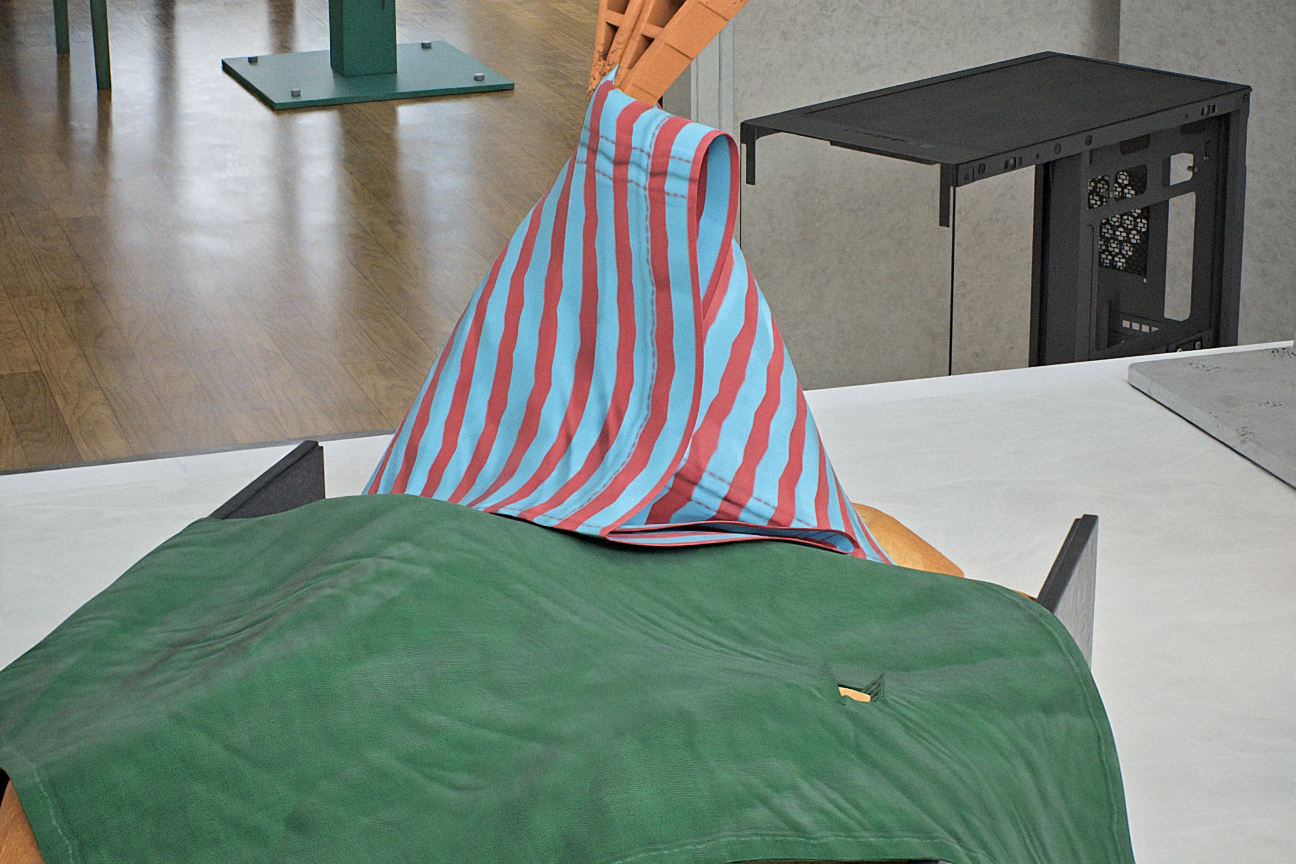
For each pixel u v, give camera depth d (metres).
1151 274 2.722
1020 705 0.739
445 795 0.652
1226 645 0.926
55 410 3.465
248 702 0.666
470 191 4.481
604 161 0.781
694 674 0.694
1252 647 0.924
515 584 0.728
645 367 0.787
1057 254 2.471
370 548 0.741
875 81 3.372
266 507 0.900
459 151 4.740
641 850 0.630
